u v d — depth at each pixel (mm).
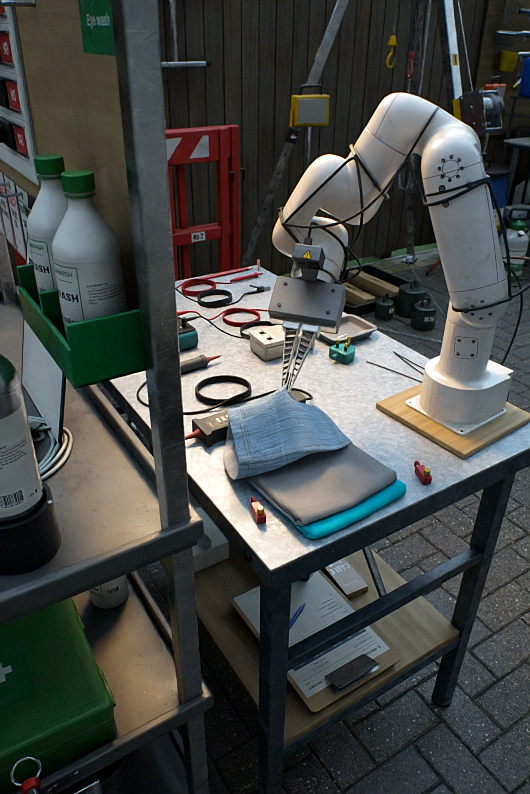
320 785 1325
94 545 745
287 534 850
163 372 637
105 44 551
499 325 3388
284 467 944
